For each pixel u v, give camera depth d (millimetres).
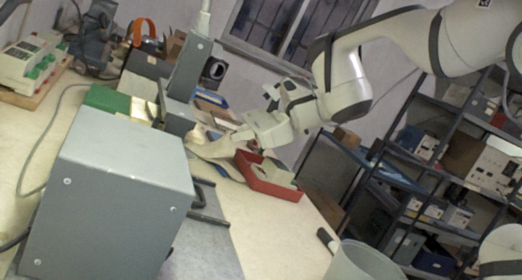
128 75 1029
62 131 709
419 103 3199
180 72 563
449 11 595
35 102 723
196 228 579
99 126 424
